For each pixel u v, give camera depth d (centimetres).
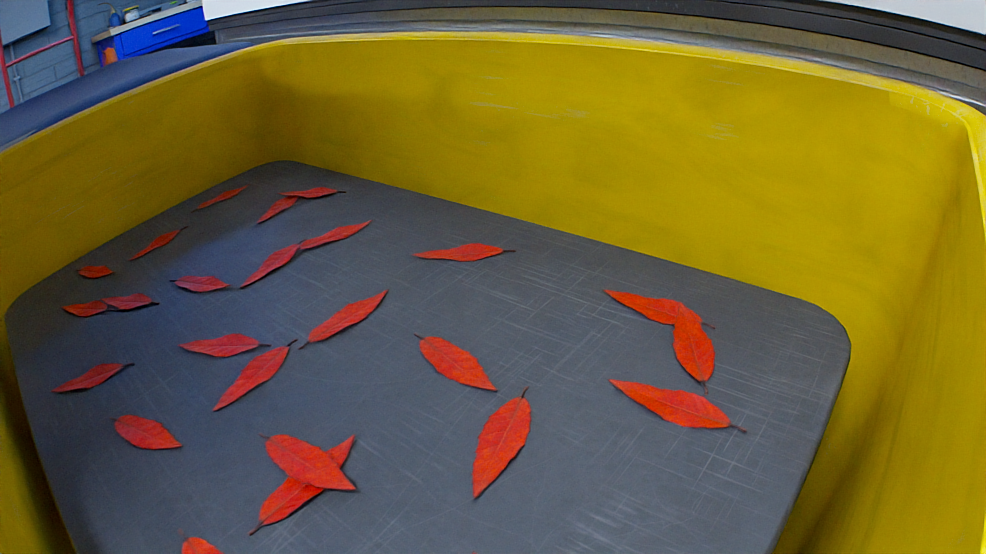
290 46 71.9
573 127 51.5
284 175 70.4
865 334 41.8
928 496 13.1
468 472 29.6
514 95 53.8
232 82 72.1
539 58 50.4
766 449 29.4
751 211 44.8
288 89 75.8
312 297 45.0
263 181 69.4
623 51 45.5
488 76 54.6
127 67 98.5
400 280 46.5
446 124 60.5
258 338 40.5
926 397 19.5
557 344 38.6
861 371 42.6
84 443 30.1
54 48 233.5
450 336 39.9
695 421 31.6
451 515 27.2
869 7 38.8
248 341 39.9
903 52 39.9
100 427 31.6
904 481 17.3
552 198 56.3
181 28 258.7
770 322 39.0
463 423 32.8
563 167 54.0
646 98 46.1
